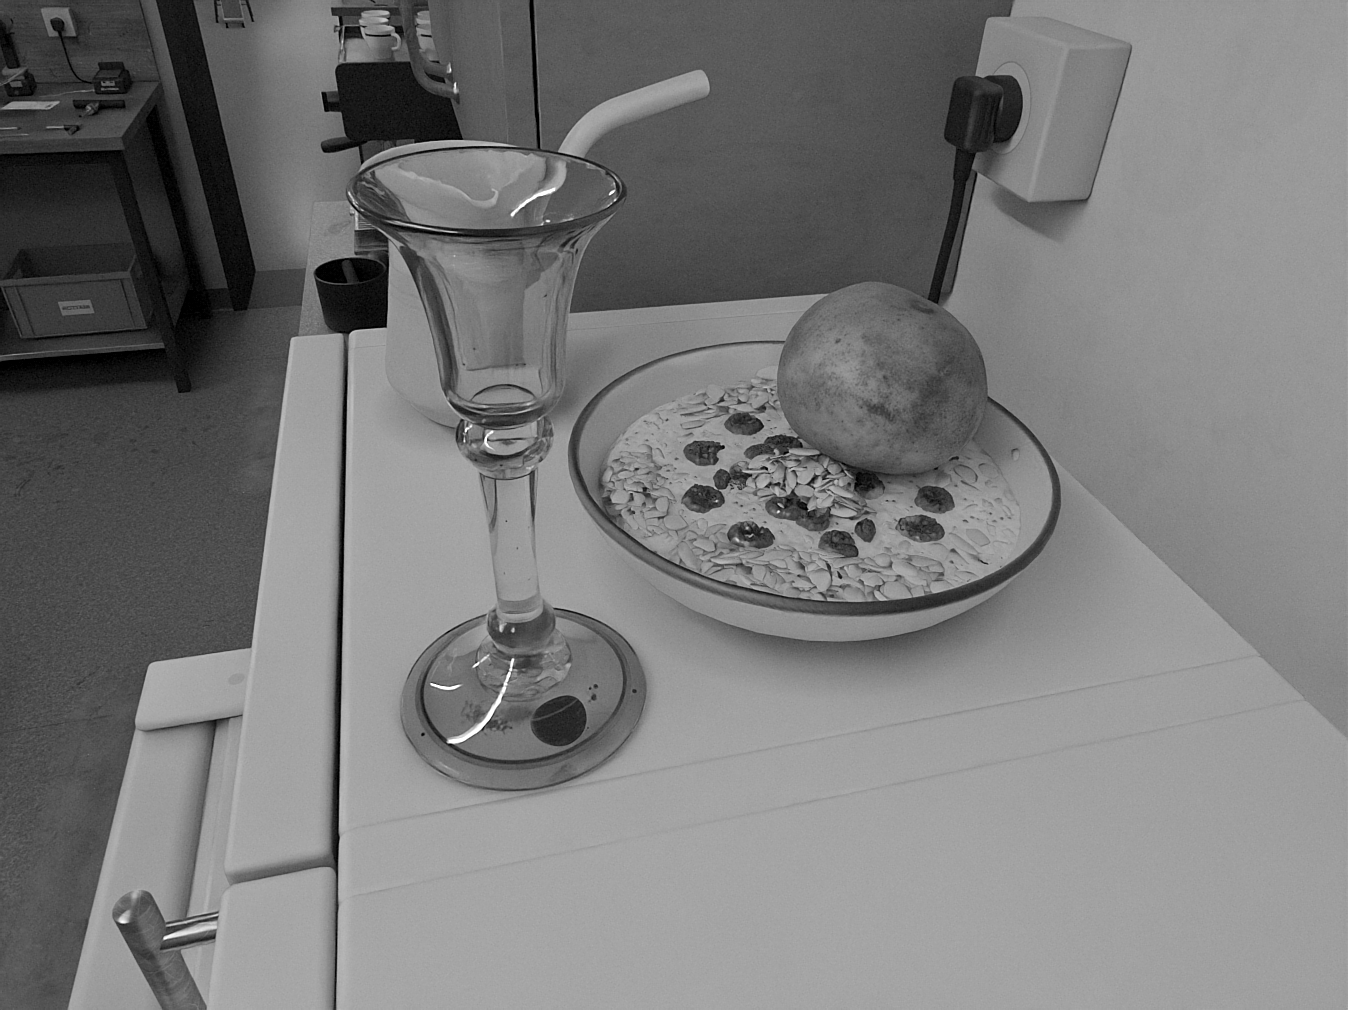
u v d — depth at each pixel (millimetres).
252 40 8486
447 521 400
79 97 3268
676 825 284
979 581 308
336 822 295
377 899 261
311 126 6337
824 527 354
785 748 309
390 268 426
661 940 255
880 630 310
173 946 314
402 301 422
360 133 1984
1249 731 322
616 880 269
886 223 673
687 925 259
